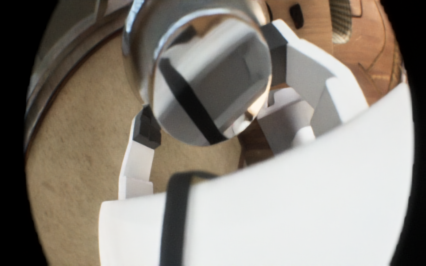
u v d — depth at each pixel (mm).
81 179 188
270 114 506
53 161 93
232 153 1096
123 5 219
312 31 169
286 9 168
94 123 241
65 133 141
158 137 71
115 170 307
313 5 128
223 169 946
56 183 96
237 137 1211
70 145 159
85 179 202
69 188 142
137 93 51
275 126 536
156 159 466
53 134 96
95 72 225
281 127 525
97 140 252
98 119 254
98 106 251
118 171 317
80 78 175
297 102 414
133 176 62
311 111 404
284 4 163
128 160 58
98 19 151
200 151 720
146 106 57
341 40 266
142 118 62
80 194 177
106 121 282
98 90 245
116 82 306
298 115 446
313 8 133
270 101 736
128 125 360
